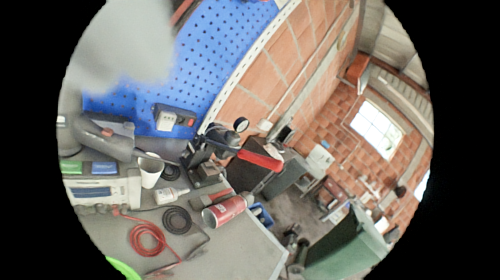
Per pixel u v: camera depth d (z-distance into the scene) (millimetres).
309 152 3147
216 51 397
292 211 1998
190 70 385
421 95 1189
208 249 226
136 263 96
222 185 483
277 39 583
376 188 1909
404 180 1392
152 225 195
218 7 279
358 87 1737
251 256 260
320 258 747
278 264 260
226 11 304
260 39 459
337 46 1103
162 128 367
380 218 1478
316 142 3070
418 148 1218
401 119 1656
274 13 402
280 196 2253
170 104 415
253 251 280
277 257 286
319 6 538
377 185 1910
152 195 261
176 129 506
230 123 826
